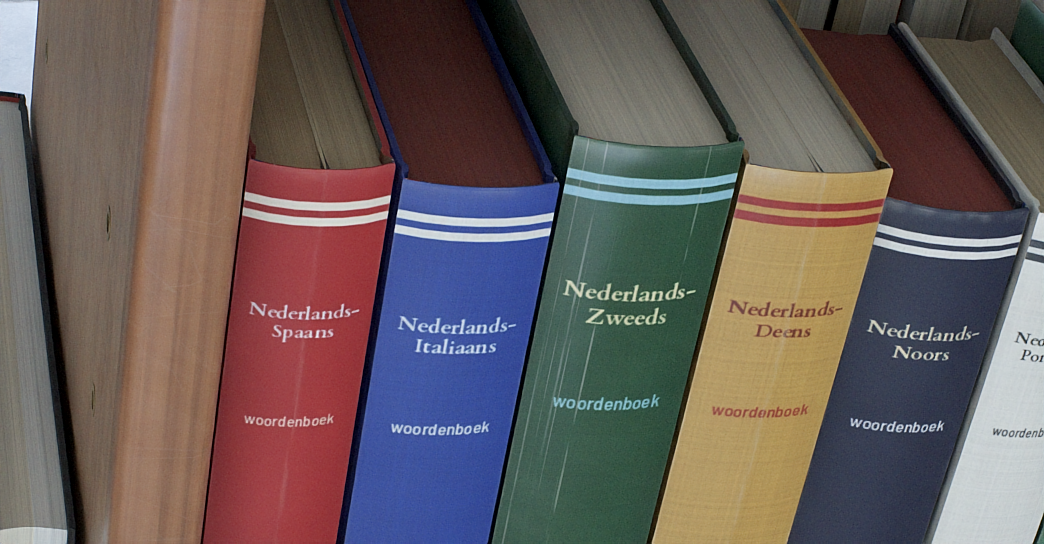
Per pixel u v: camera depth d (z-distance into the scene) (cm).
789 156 71.7
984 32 90.1
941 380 76.3
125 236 66.8
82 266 77.9
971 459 78.5
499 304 70.1
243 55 62.2
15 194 92.0
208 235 65.0
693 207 70.0
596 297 71.0
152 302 65.8
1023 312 75.4
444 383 71.1
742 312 72.8
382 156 67.5
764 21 79.2
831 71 79.9
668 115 70.9
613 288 70.9
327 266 67.9
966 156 76.5
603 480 74.9
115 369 68.7
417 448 72.3
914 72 80.9
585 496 75.1
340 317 69.1
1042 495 80.2
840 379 76.1
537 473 74.4
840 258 72.5
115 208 69.2
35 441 79.7
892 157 75.6
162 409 67.8
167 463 68.9
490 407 72.2
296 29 73.5
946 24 89.3
